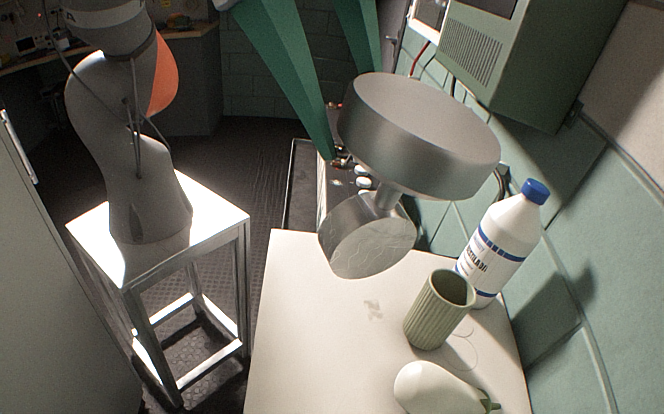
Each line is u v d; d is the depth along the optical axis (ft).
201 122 7.040
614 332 1.002
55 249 2.150
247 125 8.073
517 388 1.561
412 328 1.560
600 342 1.087
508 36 0.834
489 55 1.021
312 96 0.352
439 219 2.831
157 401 4.672
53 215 6.573
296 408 1.534
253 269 5.608
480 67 1.130
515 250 1.309
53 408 2.476
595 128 0.889
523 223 1.207
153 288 5.488
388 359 1.629
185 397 4.688
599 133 0.875
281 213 6.245
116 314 4.020
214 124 7.606
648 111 0.570
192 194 2.883
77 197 6.807
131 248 2.595
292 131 7.890
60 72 6.894
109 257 2.564
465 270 1.615
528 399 1.535
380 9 4.082
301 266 1.877
